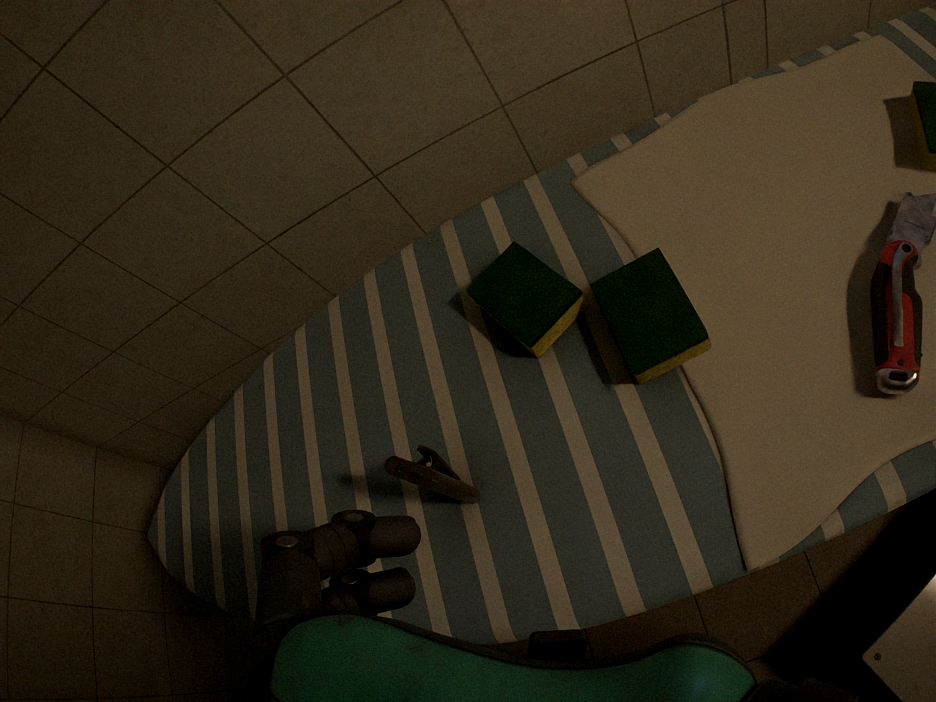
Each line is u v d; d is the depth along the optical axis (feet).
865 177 1.133
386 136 1.673
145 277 1.895
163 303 2.042
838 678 2.773
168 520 1.734
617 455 1.181
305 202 1.821
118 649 2.416
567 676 0.363
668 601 1.033
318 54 1.367
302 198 1.802
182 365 2.424
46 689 1.943
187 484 1.753
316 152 1.656
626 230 1.379
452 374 1.448
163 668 2.610
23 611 2.031
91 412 2.546
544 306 1.313
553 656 0.421
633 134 1.491
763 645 3.078
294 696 0.415
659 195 1.376
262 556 0.649
